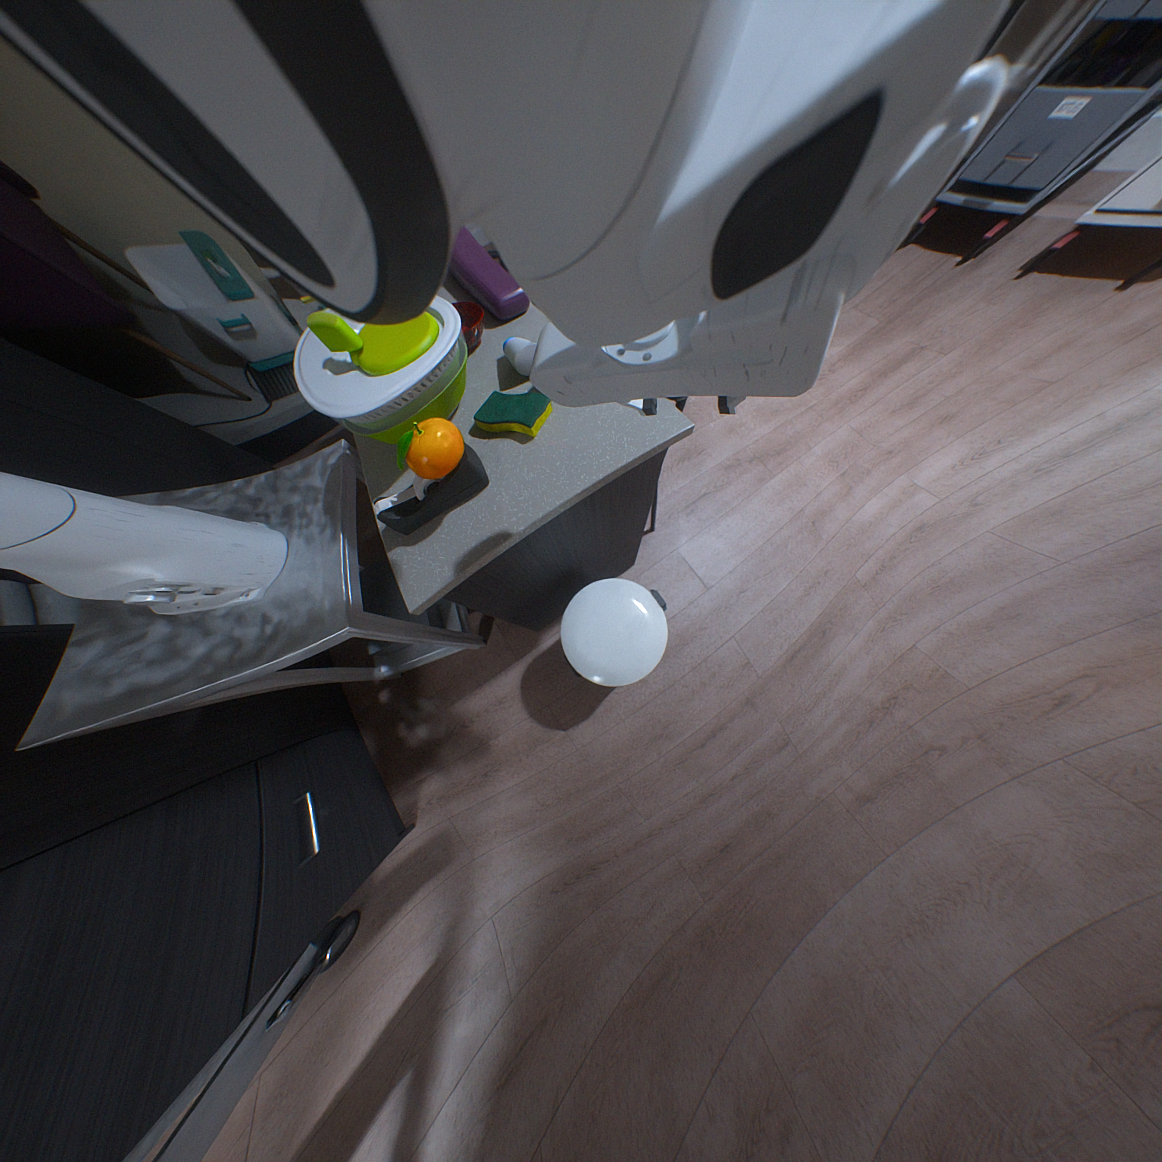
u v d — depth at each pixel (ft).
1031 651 3.181
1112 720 3.023
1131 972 2.664
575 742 3.345
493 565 1.533
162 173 0.280
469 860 3.010
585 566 2.559
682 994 2.634
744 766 3.107
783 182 0.227
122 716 1.390
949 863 2.767
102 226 4.776
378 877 3.034
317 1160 2.705
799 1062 2.552
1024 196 4.401
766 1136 2.507
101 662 1.458
